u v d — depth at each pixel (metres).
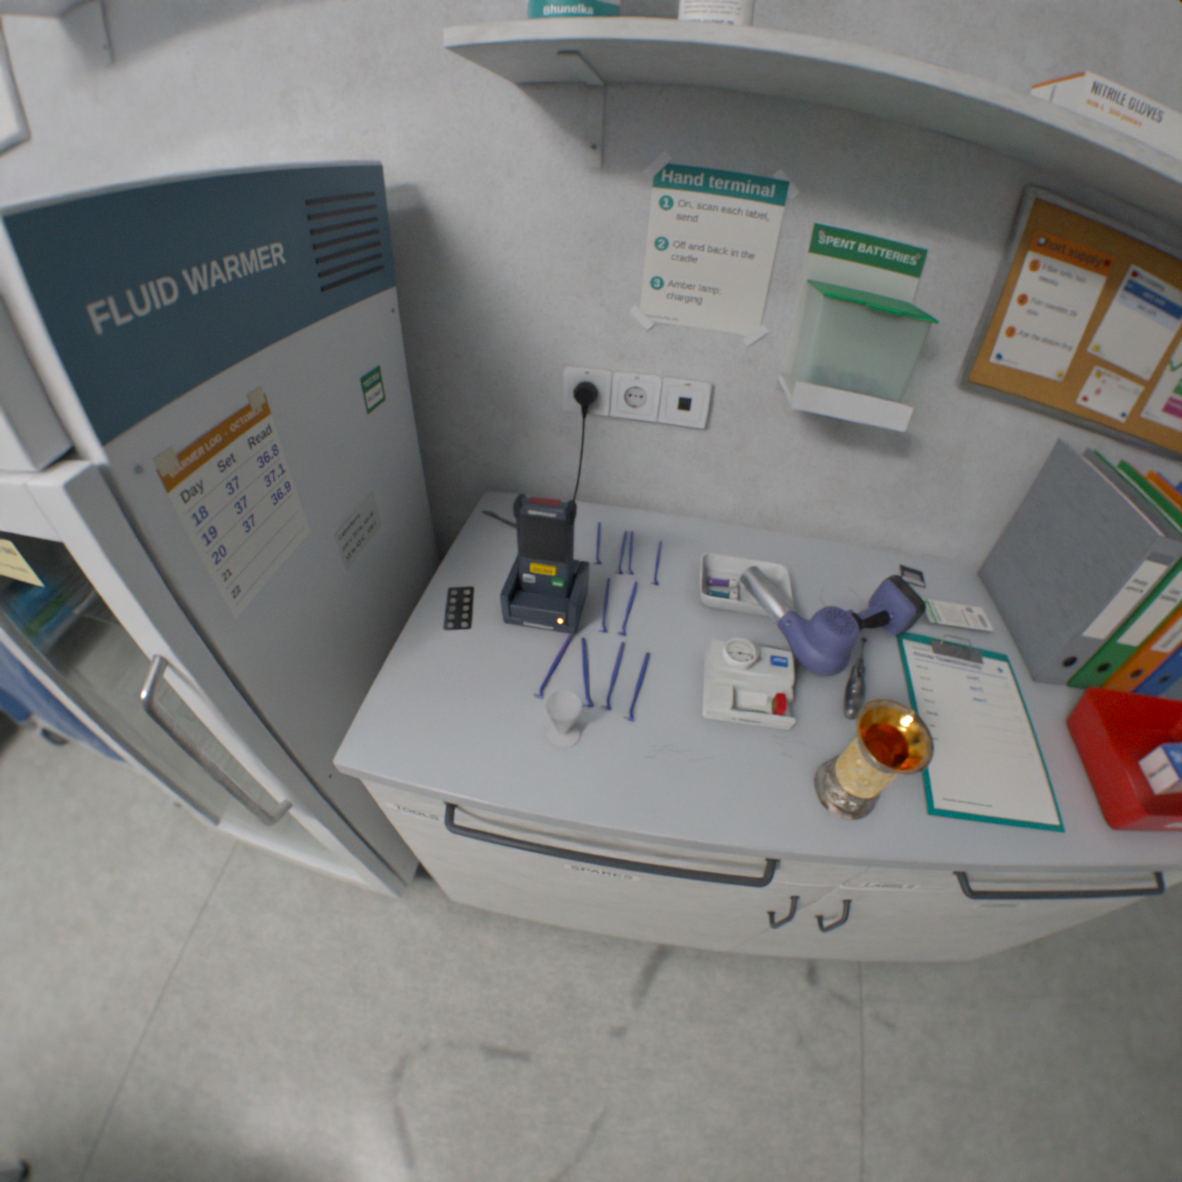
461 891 1.038
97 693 0.785
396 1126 0.828
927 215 0.536
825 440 0.819
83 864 1.139
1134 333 0.526
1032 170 0.447
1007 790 0.551
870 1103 0.859
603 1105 0.894
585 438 0.913
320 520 0.655
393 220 0.677
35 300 0.229
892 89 0.342
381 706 0.635
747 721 0.628
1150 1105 0.692
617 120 0.540
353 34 0.475
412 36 0.477
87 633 0.754
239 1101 0.806
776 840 0.525
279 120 0.565
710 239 0.635
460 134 0.576
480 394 0.884
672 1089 0.920
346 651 0.778
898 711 0.506
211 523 0.458
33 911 1.002
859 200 0.549
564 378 0.824
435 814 0.678
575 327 0.770
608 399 0.838
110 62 0.468
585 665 0.693
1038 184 0.456
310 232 0.485
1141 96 0.258
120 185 0.258
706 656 0.702
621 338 0.770
